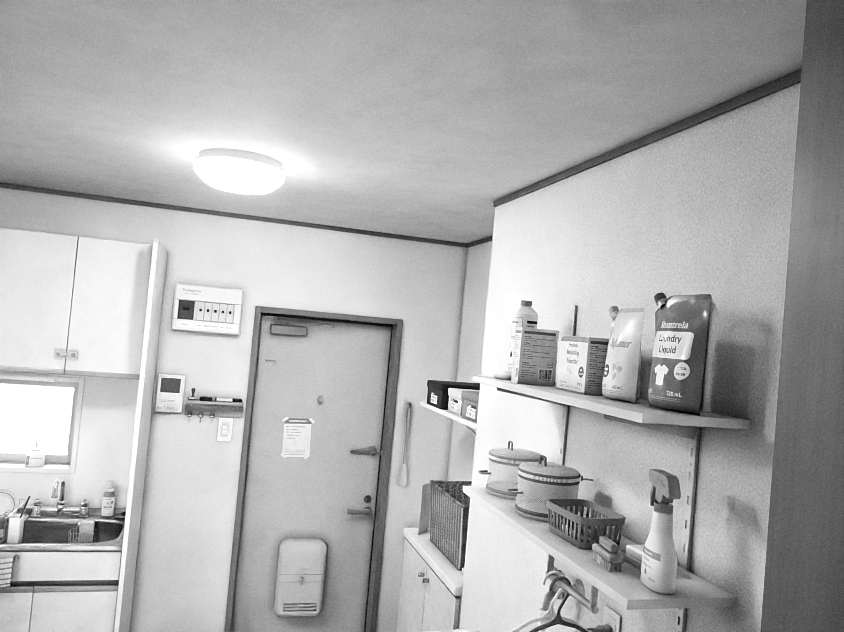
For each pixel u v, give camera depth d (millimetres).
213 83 1625
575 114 1617
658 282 1632
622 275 1783
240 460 3586
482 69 1399
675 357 1324
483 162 2123
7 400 3375
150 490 3464
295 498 3782
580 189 2043
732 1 1051
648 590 1281
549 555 1548
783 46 1183
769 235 1310
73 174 2907
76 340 3055
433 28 1233
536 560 2090
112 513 3352
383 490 3784
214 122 1948
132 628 3438
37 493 3320
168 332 3491
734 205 1409
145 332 2962
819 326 144
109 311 3093
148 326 2965
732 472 1344
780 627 147
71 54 1519
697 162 1535
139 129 2094
